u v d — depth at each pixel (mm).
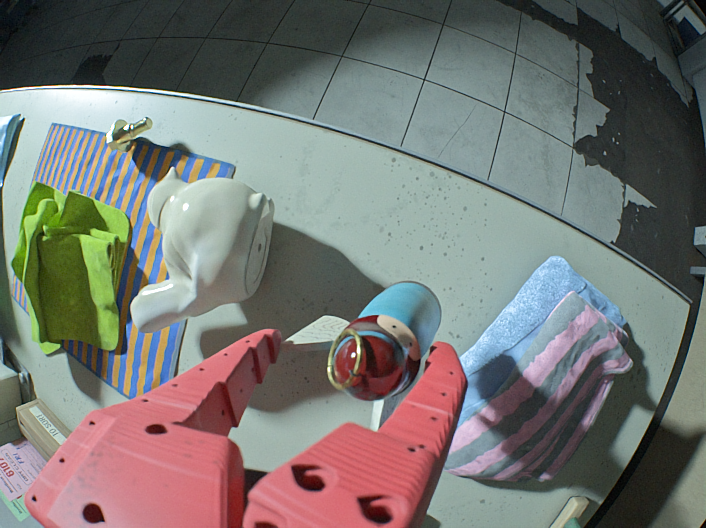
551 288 209
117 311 256
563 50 1072
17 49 1340
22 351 278
